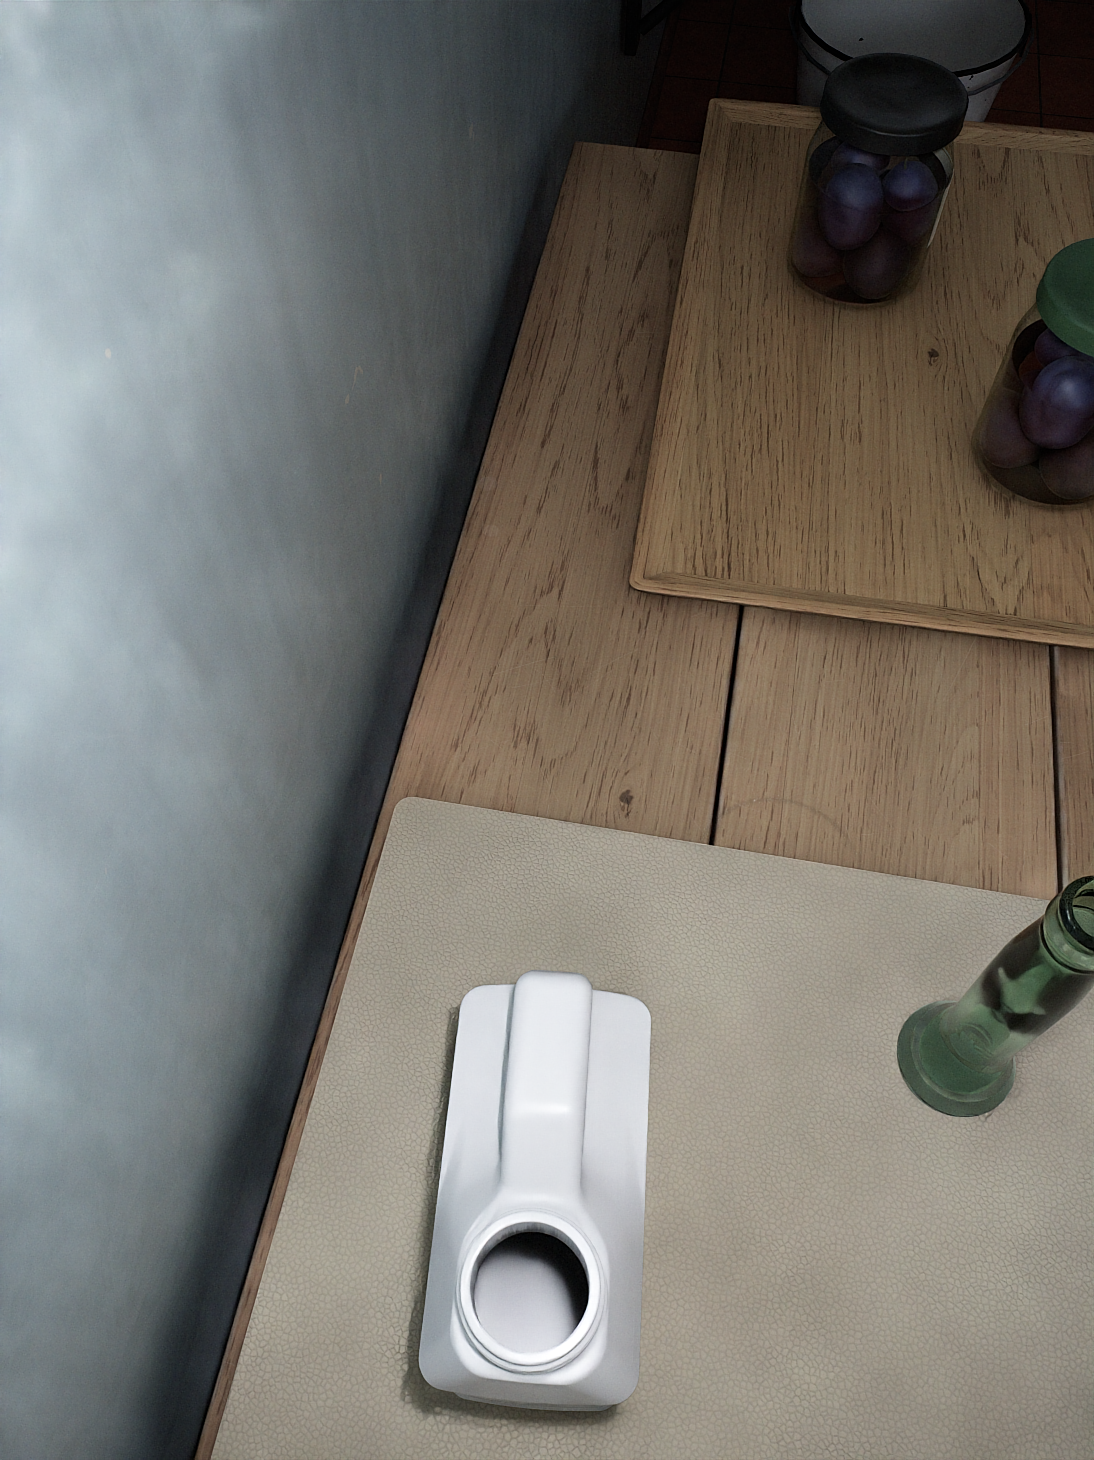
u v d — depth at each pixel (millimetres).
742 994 537
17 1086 314
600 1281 322
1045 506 678
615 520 684
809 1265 479
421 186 562
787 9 1800
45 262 268
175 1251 454
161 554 349
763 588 647
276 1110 562
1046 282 598
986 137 853
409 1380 459
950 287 774
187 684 382
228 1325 538
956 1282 475
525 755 605
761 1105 511
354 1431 450
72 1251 363
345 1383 458
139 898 371
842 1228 486
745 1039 526
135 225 305
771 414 716
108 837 344
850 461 696
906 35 1492
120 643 332
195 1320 491
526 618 649
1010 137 852
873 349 744
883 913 556
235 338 378
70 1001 336
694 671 631
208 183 342
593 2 990
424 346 614
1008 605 642
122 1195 394
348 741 587
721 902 559
